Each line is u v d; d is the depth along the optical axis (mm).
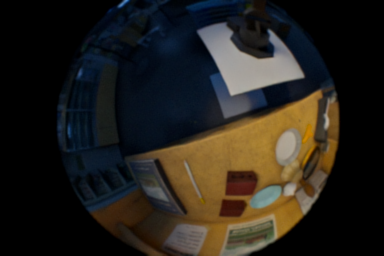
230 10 327
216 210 218
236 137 202
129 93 1550
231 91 274
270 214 119
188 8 373
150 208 331
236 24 189
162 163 279
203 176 232
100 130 1203
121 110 1693
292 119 146
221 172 215
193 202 247
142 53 1463
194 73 1050
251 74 247
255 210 167
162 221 244
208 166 226
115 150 1724
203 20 499
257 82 242
